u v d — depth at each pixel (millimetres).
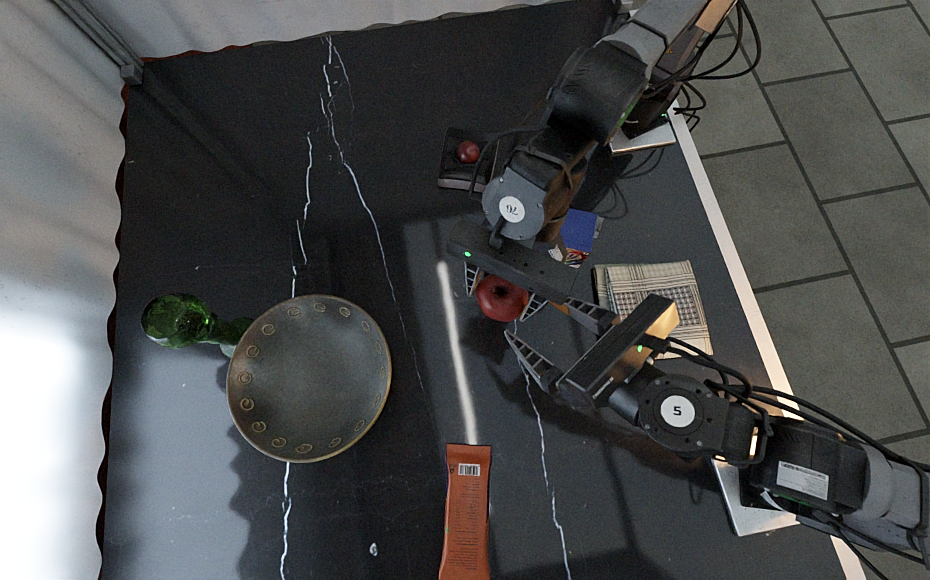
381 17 920
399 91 880
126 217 798
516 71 894
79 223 713
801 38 1946
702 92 1860
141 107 870
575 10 942
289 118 861
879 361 1521
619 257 773
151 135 850
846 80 1877
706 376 711
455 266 768
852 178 1736
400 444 681
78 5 743
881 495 293
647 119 802
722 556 634
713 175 1741
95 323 715
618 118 303
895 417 1465
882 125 1809
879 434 1450
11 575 520
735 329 734
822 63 1905
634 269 747
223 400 701
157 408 698
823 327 1557
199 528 647
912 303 1583
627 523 647
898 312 1573
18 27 663
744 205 1701
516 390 705
